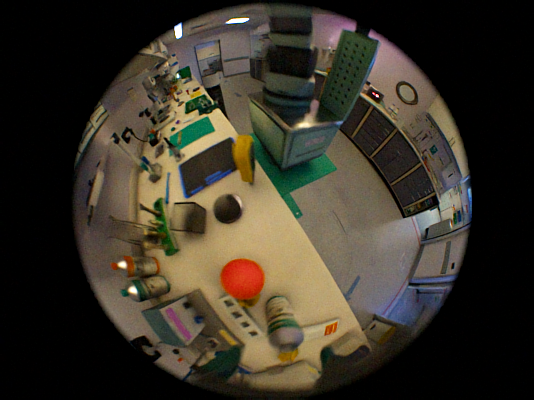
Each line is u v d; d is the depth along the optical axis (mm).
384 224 1284
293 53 123
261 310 257
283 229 342
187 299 232
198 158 402
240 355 54
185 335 113
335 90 216
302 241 333
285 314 172
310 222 1264
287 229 343
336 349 150
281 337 109
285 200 1321
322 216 1292
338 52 103
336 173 1504
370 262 1106
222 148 420
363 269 1079
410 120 698
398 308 717
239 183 385
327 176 1476
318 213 1302
